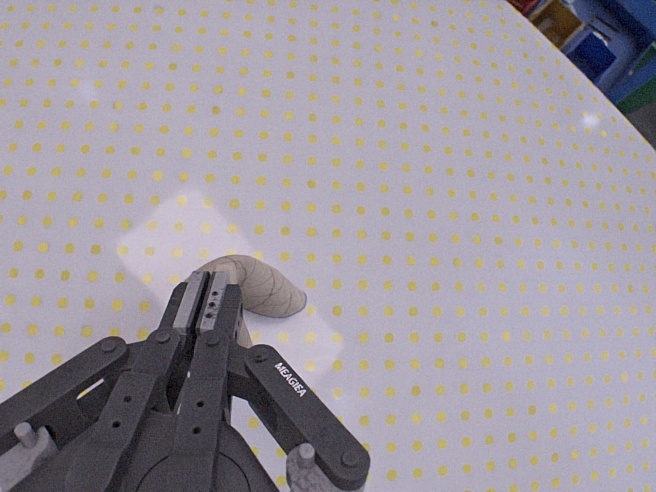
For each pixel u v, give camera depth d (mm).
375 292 479
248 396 157
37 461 121
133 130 477
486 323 493
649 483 479
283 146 503
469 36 595
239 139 496
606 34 1057
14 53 475
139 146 474
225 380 144
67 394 133
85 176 455
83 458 108
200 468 110
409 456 442
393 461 438
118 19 509
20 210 434
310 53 541
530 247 527
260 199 483
